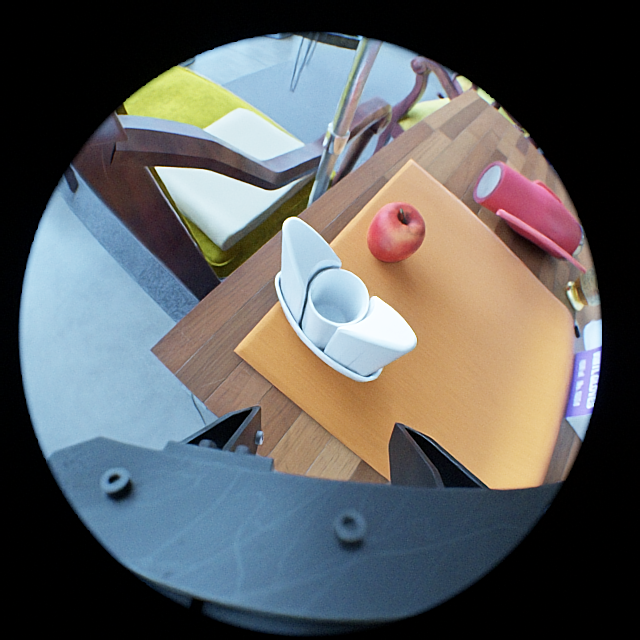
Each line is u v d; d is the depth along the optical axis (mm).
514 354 325
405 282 313
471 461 270
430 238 343
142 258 989
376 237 271
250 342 250
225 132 693
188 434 877
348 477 240
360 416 255
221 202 628
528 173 490
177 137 224
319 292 232
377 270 307
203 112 725
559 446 310
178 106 717
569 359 313
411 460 87
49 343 832
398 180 359
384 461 248
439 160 405
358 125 528
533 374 314
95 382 845
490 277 353
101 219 989
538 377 310
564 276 414
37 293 859
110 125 155
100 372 858
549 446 261
